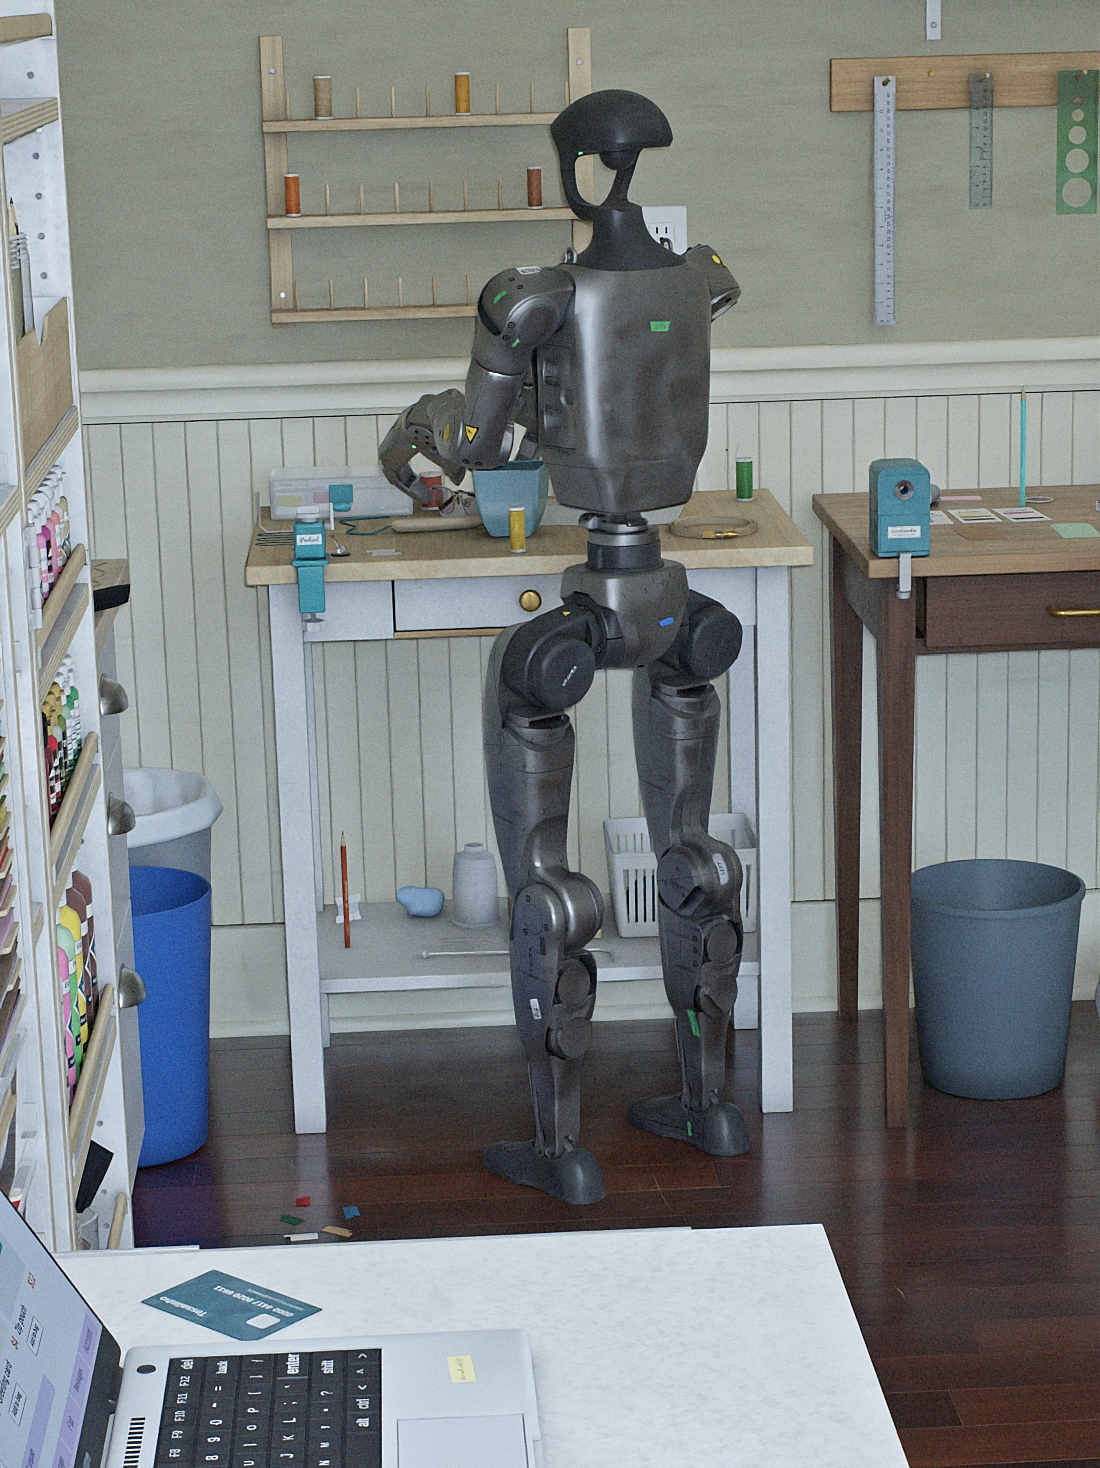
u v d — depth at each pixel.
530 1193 3.783
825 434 4.243
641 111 3.514
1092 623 3.810
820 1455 1.482
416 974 3.990
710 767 3.834
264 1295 1.677
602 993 4.404
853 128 4.146
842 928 4.336
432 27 4.084
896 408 4.240
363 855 4.353
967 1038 4.031
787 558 3.802
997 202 4.180
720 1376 1.568
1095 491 4.198
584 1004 3.722
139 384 4.147
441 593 3.847
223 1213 3.748
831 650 4.260
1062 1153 3.864
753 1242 1.732
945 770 4.370
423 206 4.139
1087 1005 4.410
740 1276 1.688
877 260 4.158
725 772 4.350
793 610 4.300
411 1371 1.552
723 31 4.106
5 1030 2.000
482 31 4.089
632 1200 3.753
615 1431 1.512
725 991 3.868
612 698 4.316
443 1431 1.488
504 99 4.111
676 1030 3.926
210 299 4.153
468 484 4.232
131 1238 2.715
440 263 4.158
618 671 4.307
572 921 3.672
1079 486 4.241
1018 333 4.225
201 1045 3.912
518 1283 1.686
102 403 4.165
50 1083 2.212
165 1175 3.872
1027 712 4.354
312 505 3.770
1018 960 3.986
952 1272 3.521
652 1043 4.302
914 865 4.400
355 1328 1.635
